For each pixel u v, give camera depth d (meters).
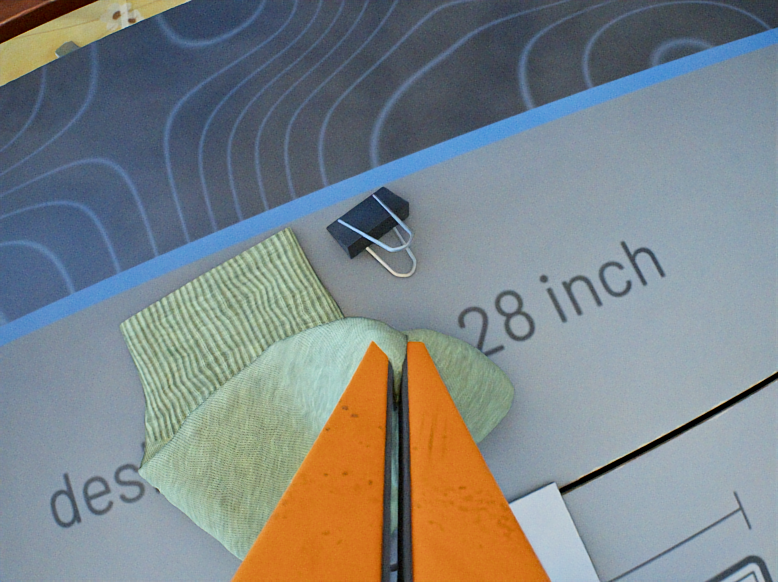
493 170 0.204
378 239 0.198
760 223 0.196
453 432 0.108
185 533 0.172
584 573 0.164
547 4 0.225
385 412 0.112
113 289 0.195
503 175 0.203
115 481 0.177
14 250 0.200
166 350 0.186
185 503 0.163
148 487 0.176
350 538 0.085
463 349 0.151
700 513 0.170
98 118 0.215
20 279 0.197
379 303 0.191
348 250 0.187
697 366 0.183
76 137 0.213
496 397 0.162
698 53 0.217
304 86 0.215
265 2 0.228
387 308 0.191
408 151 0.207
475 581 0.080
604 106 0.210
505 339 0.187
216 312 0.189
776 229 0.196
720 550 0.166
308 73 0.217
